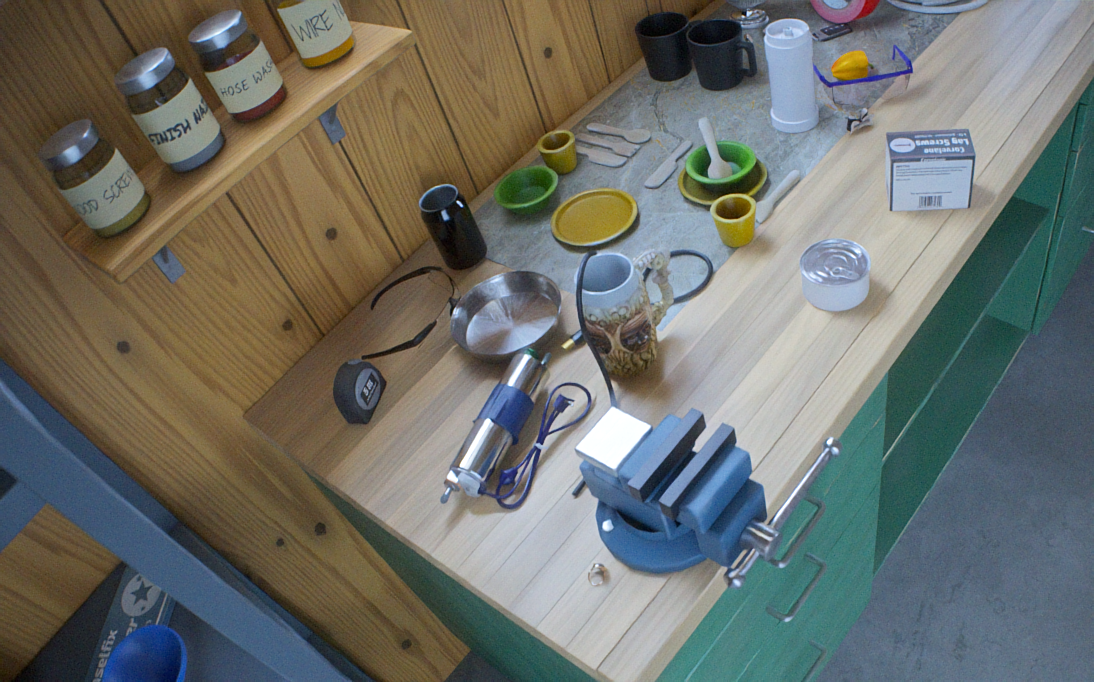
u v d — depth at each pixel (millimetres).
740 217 1137
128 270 795
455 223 1149
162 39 834
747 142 1261
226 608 705
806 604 1307
